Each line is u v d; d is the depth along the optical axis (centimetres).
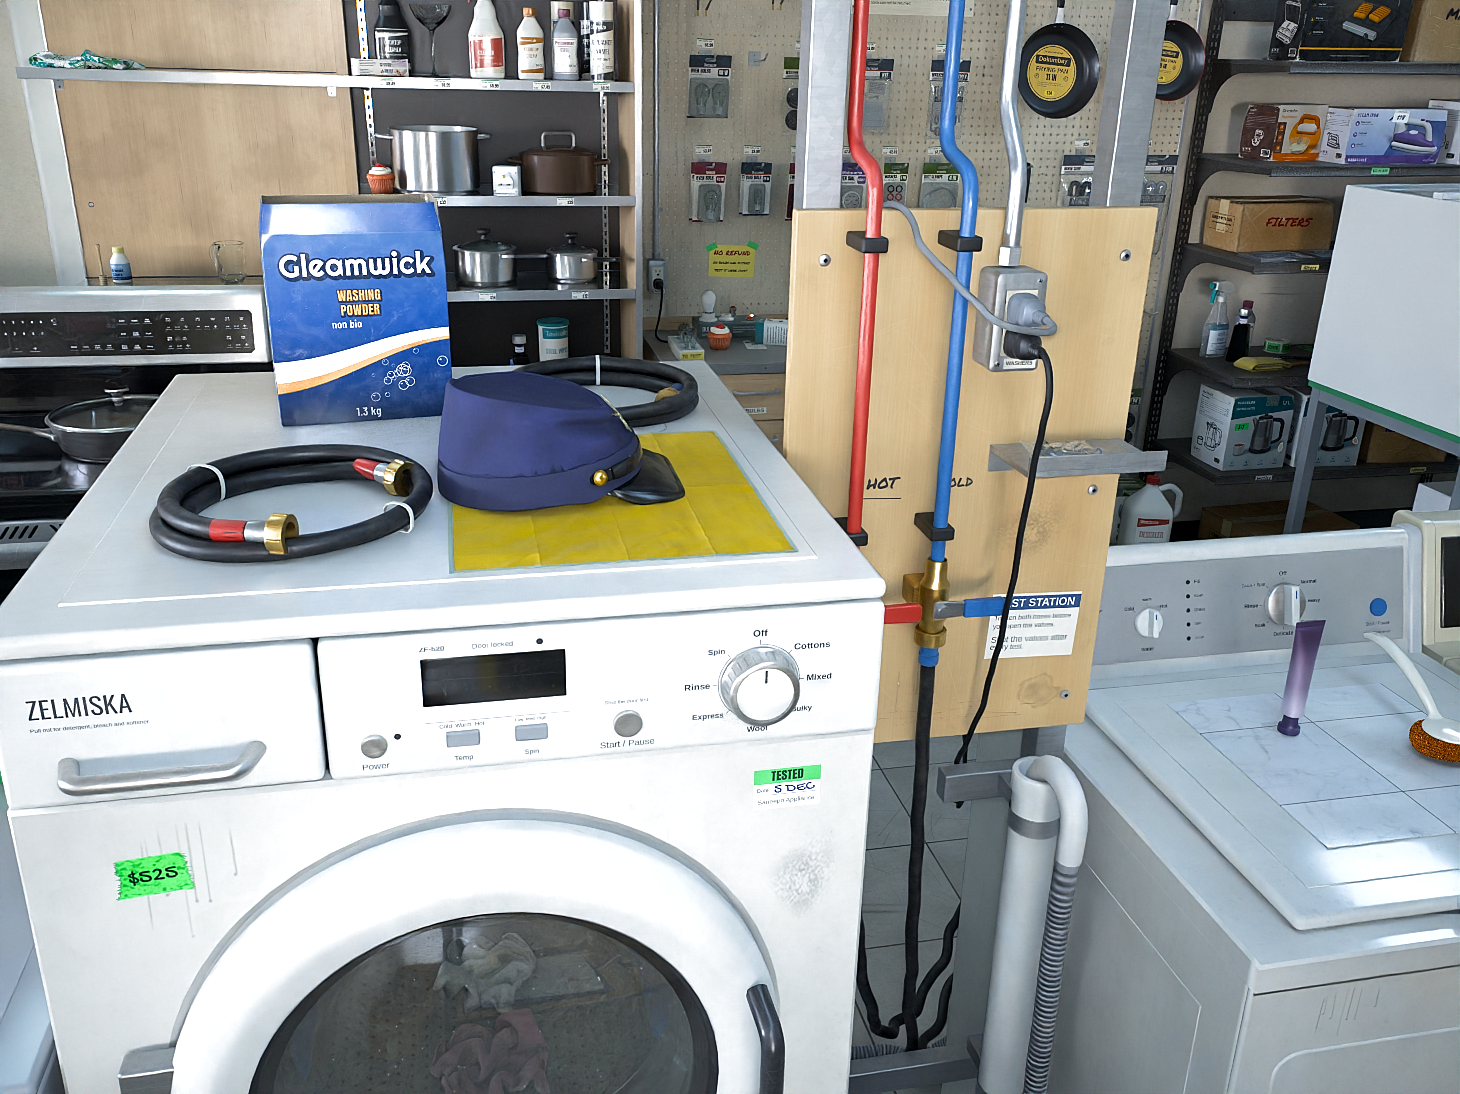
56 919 99.1
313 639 110.3
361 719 97.8
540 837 102.5
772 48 383.5
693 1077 115.3
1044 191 419.0
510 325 391.5
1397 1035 137.1
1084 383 141.4
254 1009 99.8
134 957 101.8
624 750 103.9
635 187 352.1
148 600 96.6
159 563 102.8
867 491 140.4
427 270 137.7
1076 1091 169.2
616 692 101.7
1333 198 445.9
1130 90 132.1
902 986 255.0
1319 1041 134.7
